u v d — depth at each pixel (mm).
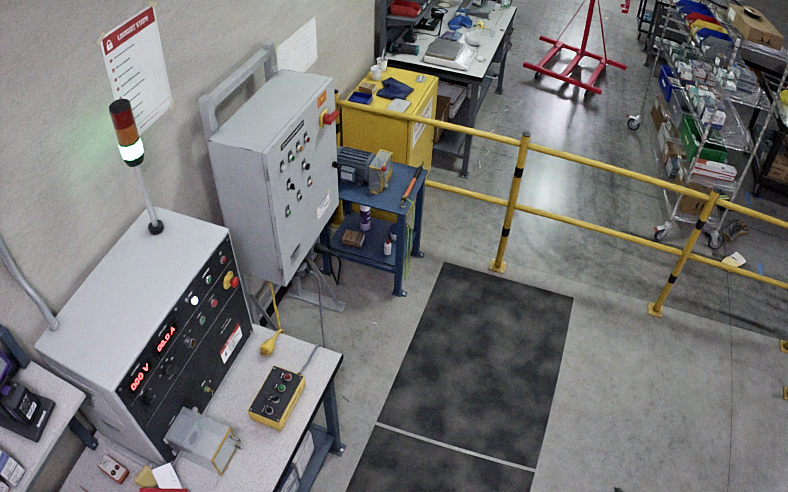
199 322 1848
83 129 1601
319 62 3171
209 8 2035
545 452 2890
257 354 2259
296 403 2111
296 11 2717
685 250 3141
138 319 1624
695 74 3861
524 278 3763
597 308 3588
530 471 2812
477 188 4390
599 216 4208
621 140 4945
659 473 2755
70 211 1644
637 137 4998
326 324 3478
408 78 3807
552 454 2880
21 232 1448
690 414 3008
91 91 1583
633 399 3104
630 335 3433
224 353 2093
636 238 3241
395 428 3000
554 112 5210
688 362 3273
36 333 1594
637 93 5600
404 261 3850
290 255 2589
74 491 1768
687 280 3762
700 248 3993
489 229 4079
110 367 1499
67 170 1582
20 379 1449
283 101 2349
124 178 1874
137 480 1828
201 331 1884
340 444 2885
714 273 3812
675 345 3369
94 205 1754
